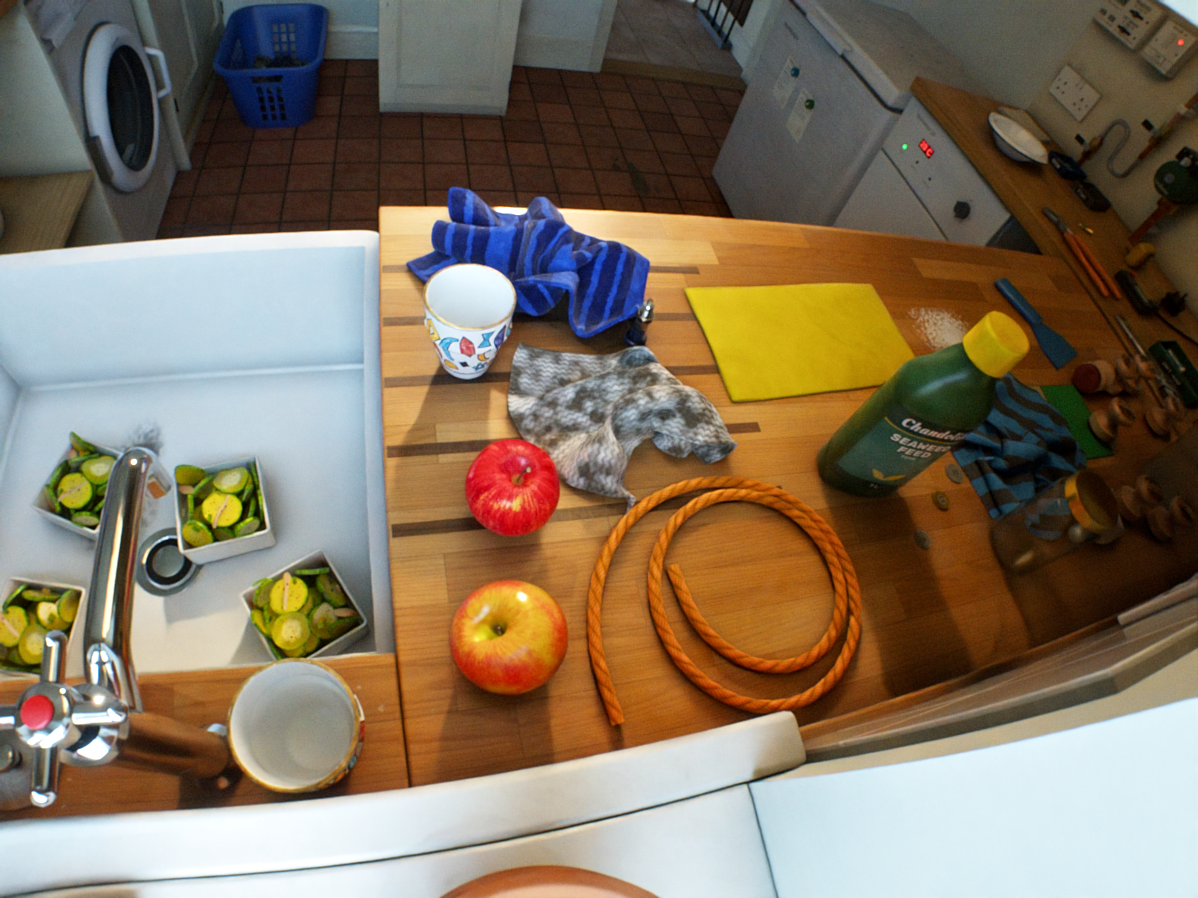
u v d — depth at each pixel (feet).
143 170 4.855
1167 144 3.675
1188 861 0.304
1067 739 0.400
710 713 1.588
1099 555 2.209
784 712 0.968
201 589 2.228
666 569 1.773
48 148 3.634
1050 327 2.948
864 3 5.928
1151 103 3.725
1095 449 2.528
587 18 8.246
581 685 1.555
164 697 1.294
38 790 0.604
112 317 2.254
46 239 3.501
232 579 2.280
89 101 3.842
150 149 5.006
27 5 3.067
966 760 0.499
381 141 7.070
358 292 2.518
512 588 1.398
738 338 2.291
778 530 1.924
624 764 0.870
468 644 1.342
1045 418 2.481
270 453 2.581
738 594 1.782
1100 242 3.755
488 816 0.794
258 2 6.883
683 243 2.526
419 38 6.616
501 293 1.831
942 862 0.518
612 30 9.972
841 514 2.010
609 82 8.918
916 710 1.143
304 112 6.791
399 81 7.030
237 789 1.240
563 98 8.389
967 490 2.201
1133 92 3.839
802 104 5.943
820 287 2.563
